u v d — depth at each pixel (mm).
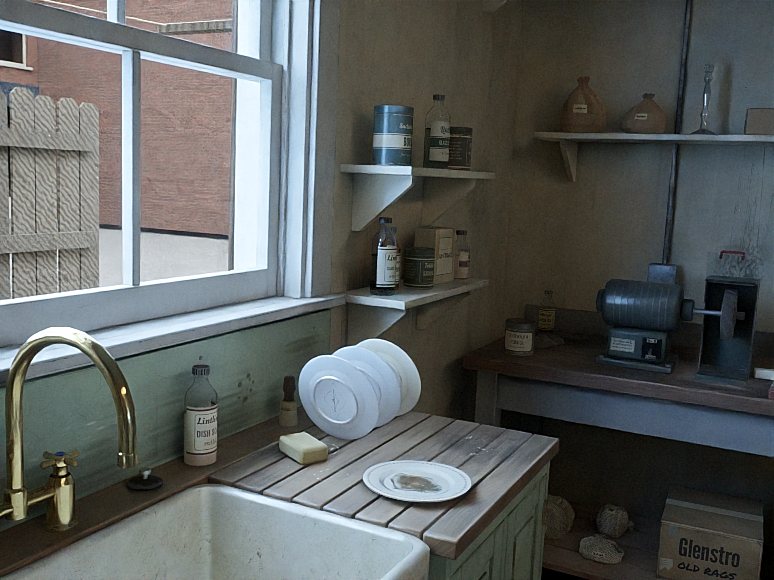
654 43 2919
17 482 1155
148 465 1488
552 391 2577
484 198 2971
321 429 1676
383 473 1492
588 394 2524
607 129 3026
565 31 3061
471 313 2973
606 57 3001
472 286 2381
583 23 3027
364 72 2084
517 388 2631
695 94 2873
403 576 1151
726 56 2814
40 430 1261
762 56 2762
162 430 1513
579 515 3070
